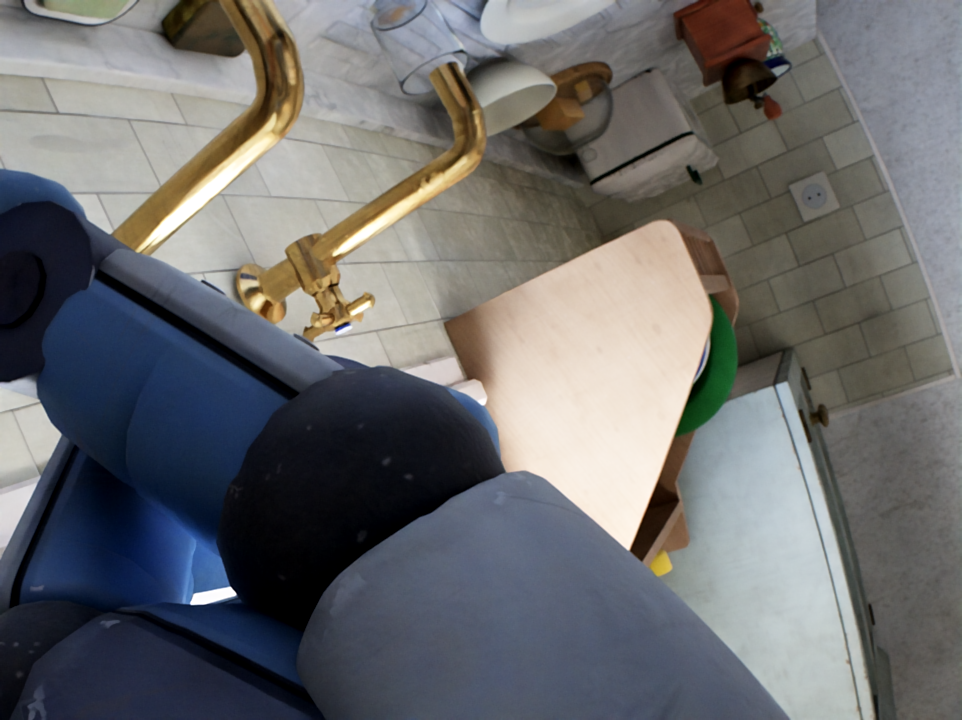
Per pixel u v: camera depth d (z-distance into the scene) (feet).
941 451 3.980
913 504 4.225
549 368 2.628
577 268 2.419
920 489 4.160
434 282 2.883
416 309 2.720
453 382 2.689
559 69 3.220
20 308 0.175
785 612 3.430
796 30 3.329
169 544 0.199
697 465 3.507
